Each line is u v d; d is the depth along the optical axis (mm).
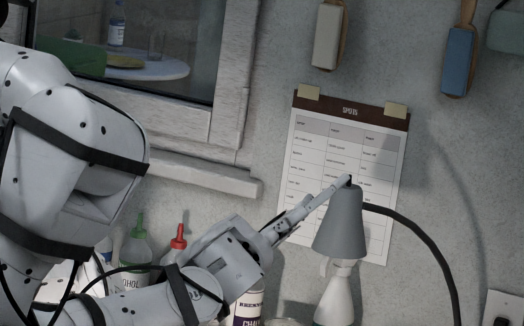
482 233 2524
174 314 1855
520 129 2465
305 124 2608
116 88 2791
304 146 2617
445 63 2425
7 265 1654
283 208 2654
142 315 1835
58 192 1607
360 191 2265
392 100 2541
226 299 1920
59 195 1608
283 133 2630
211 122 2706
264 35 2658
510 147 2478
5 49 1724
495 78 2466
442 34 2487
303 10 2573
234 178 2655
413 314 2599
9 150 1644
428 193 2547
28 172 1627
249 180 2654
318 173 2616
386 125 2551
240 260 1925
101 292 2153
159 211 2754
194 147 2753
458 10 2469
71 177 1608
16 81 1684
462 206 2528
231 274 1915
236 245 1938
